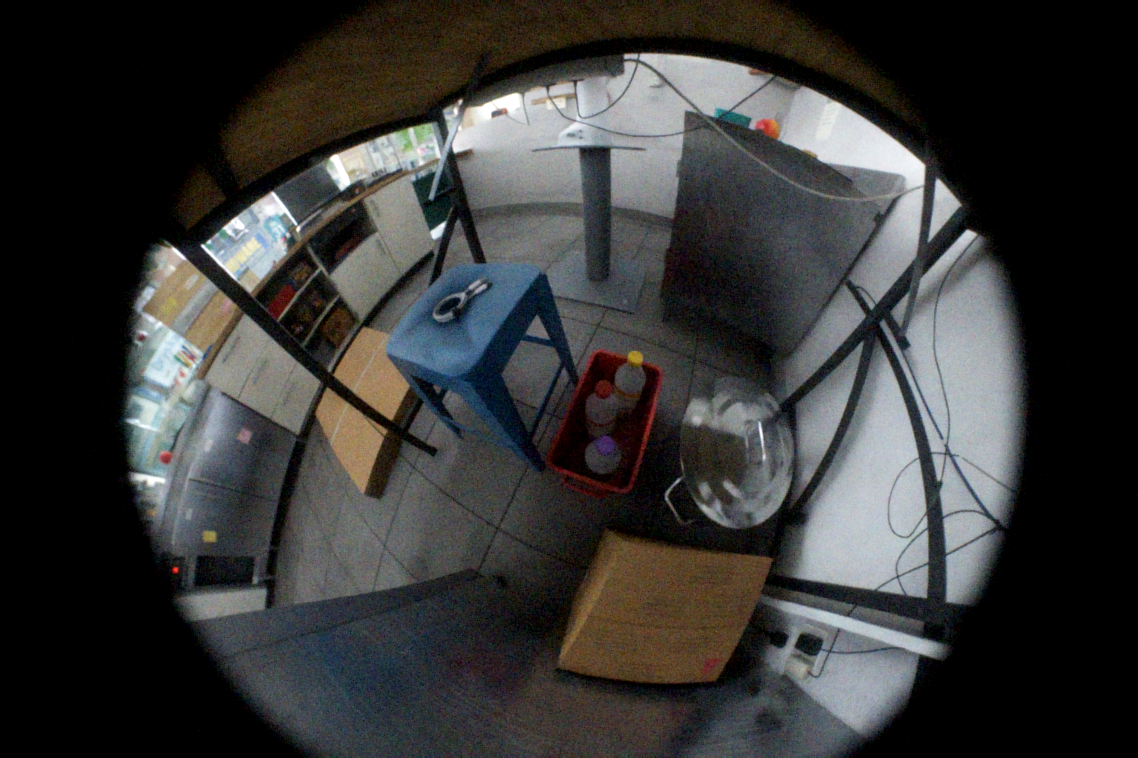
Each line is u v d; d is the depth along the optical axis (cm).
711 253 53.5
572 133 40.1
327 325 81.7
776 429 35.0
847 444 25.4
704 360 83.5
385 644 7.4
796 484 42.5
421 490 66.3
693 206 42.9
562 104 62.0
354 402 36.3
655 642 17.8
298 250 36.2
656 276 108.4
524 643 21.8
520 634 24.4
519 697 8.8
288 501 53.5
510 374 85.1
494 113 71.1
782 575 26.0
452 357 31.8
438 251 45.7
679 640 17.2
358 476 57.5
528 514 63.2
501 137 95.5
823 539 21.9
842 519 18.9
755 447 33.6
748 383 41.7
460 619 21.3
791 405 51.7
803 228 26.2
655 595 22.2
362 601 10.8
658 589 22.6
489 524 61.8
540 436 74.1
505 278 39.7
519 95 55.6
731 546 51.9
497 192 156.2
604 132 39.1
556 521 62.0
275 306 39.8
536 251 126.0
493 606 31.1
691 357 84.4
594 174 56.2
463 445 73.7
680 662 14.7
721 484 32.6
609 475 55.5
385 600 14.3
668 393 78.1
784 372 68.0
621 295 99.5
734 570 21.8
